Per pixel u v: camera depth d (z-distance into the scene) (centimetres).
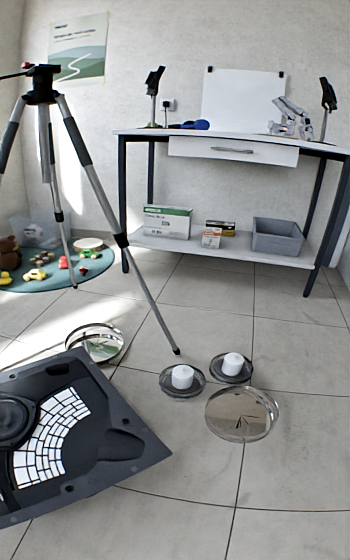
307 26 95.6
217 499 53.4
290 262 134.0
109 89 138.1
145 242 146.7
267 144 103.7
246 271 167.7
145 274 157.6
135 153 161.3
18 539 36.9
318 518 46.3
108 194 181.3
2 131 146.3
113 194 180.7
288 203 162.3
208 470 61.4
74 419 65.5
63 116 58.6
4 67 121.0
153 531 44.6
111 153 163.7
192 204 175.2
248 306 133.9
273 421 76.1
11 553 32.9
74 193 185.0
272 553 38.7
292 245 137.3
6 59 118.6
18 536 37.6
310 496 52.6
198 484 57.4
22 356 94.2
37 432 59.9
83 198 186.2
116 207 186.0
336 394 85.4
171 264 170.8
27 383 71.4
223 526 46.4
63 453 55.6
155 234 154.7
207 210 175.7
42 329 109.3
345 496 51.1
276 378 92.9
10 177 169.2
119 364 96.0
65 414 66.6
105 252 181.1
